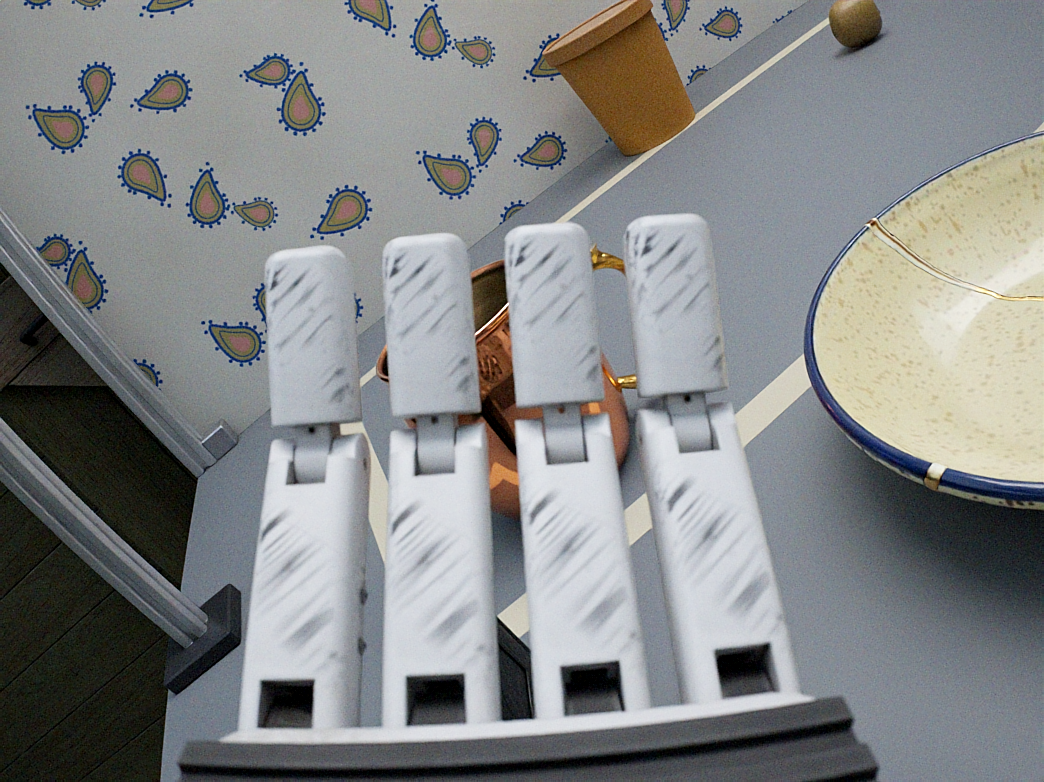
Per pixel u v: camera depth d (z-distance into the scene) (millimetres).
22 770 1103
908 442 217
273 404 114
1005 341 245
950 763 159
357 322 787
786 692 87
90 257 671
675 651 99
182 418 739
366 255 770
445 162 770
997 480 163
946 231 283
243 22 659
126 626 1101
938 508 222
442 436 115
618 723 77
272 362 115
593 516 104
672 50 818
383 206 761
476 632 95
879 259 283
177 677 408
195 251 708
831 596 222
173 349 726
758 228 448
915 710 176
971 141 377
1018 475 194
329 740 77
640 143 708
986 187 277
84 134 636
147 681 1140
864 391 242
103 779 1162
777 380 323
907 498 233
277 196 721
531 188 810
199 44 651
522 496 108
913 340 266
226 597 449
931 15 573
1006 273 267
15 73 593
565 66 677
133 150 658
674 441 110
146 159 665
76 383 778
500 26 746
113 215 669
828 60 627
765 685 90
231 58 666
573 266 114
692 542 100
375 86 723
